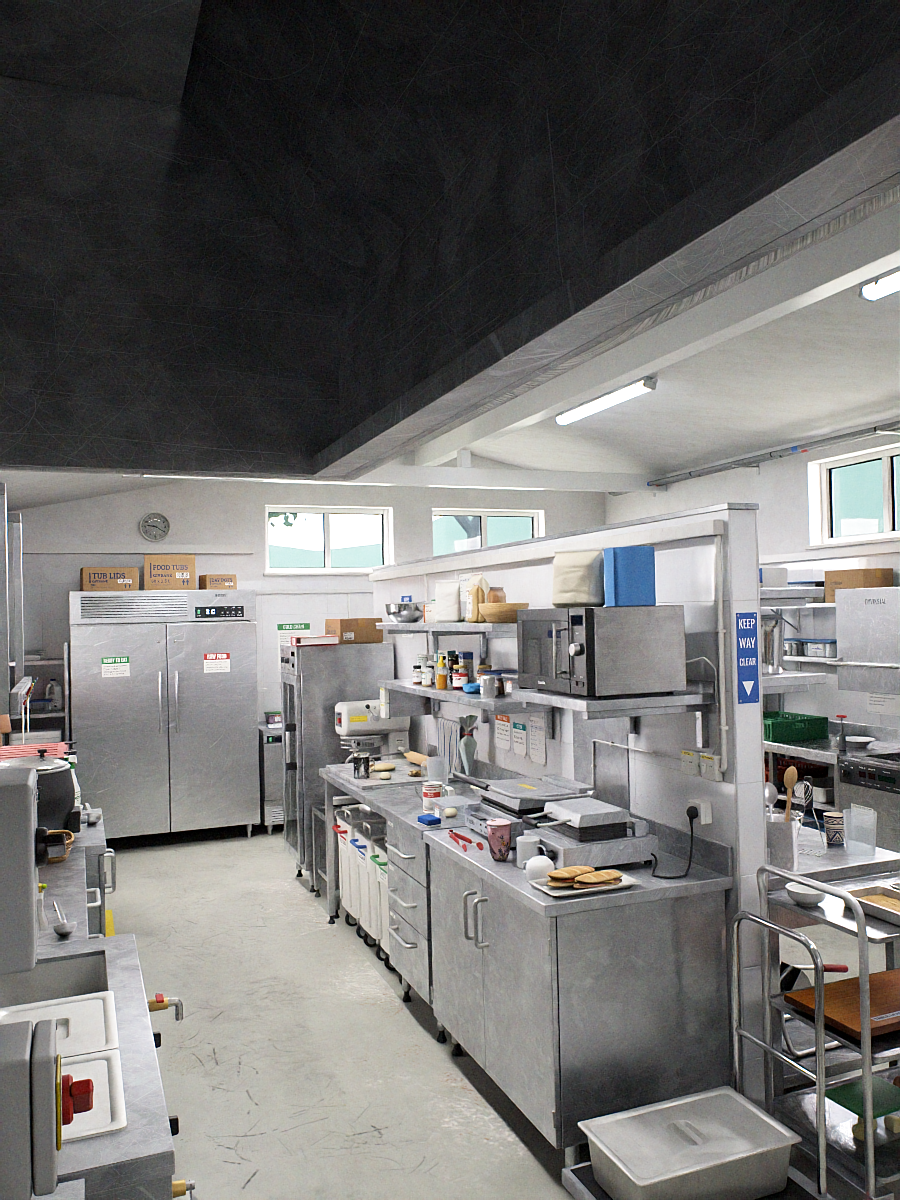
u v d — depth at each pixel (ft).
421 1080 11.898
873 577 20.391
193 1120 11.075
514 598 15.230
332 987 14.941
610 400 21.945
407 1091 11.632
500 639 15.761
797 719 21.547
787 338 17.554
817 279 13.481
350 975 15.422
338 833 17.824
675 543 11.127
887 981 10.065
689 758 10.744
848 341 17.244
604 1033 9.647
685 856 10.936
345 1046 12.886
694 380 20.484
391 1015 13.847
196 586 27.011
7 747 16.366
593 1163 8.755
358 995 14.603
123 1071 6.101
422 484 25.741
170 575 25.235
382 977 15.305
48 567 25.610
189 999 14.601
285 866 22.250
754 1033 10.211
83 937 8.708
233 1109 11.302
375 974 15.440
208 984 15.182
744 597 10.280
